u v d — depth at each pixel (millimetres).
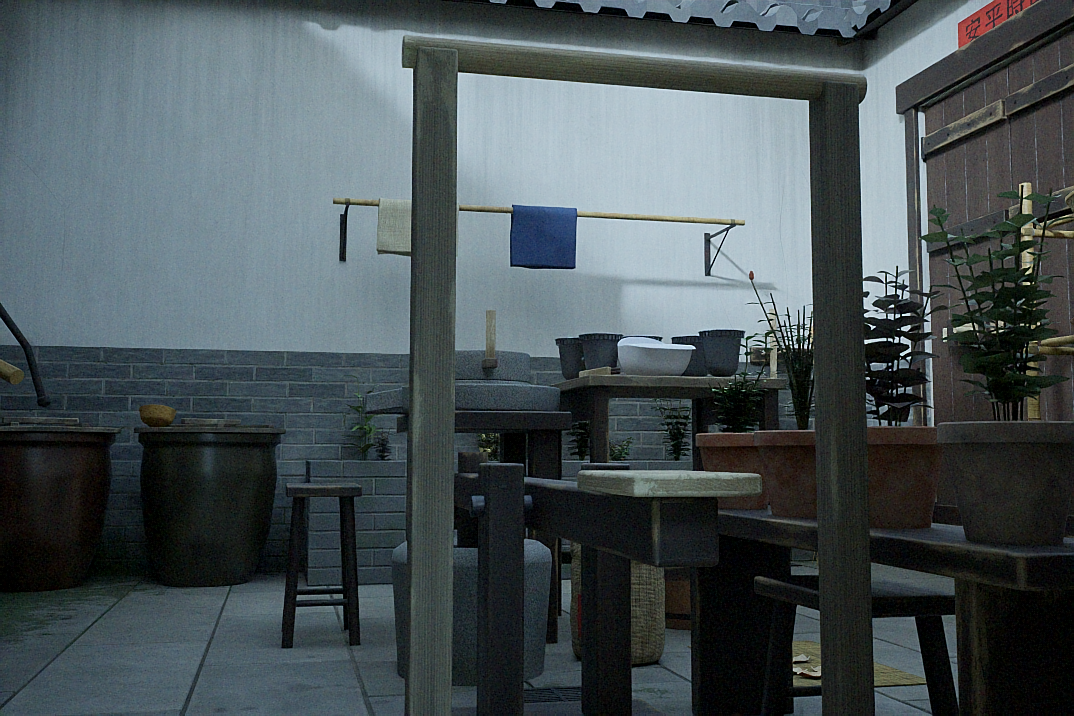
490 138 5070
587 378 2967
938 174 4891
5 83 4615
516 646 1739
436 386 1295
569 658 2722
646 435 5112
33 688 2381
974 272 4619
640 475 1177
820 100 1459
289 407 4757
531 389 3003
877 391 1640
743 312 5277
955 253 4753
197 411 4671
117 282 4643
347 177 4904
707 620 2128
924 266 4969
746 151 5358
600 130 5196
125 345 4627
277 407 4745
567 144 5152
